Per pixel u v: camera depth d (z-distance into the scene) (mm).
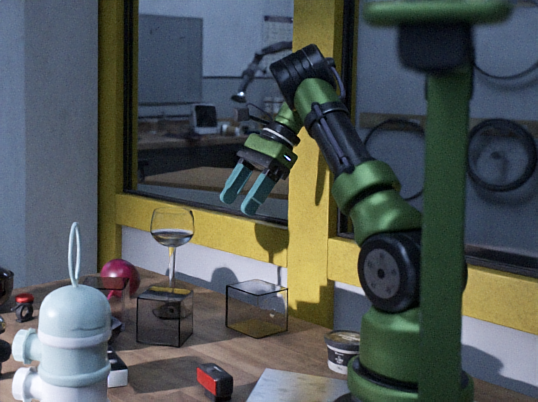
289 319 1434
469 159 5396
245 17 5357
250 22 5391
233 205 3189
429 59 366
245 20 5359
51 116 1952
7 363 1206
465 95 630
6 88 1969
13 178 1963
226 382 1053
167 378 1149
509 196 5306
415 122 5792
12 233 1980
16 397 937
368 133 6049
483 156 5428
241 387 1121
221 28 5223
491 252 5422
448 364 651
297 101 1028
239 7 5314
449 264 644
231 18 5274
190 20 5024
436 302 650
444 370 653
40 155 1941
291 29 5645
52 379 889
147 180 3452
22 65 1900
